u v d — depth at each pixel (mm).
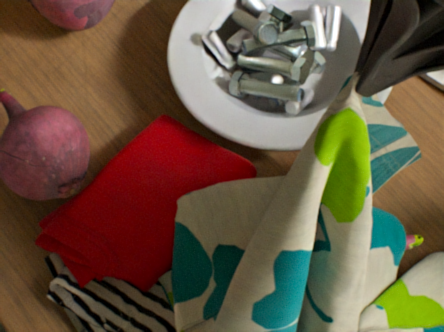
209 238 726
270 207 591
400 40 452
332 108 521
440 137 820
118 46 877
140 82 858
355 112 517
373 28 473
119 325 722
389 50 465
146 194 773
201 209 733
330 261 604
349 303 620
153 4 897
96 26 889
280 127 786
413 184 800
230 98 808
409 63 493
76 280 747
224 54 824
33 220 800
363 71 494
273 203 587
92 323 736
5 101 805
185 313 699
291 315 618
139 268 726
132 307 732
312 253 623
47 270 778
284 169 812
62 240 764
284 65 802
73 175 768
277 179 766
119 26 887
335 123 522
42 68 870
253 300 615
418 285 734
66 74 865
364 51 488
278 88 792
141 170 792
